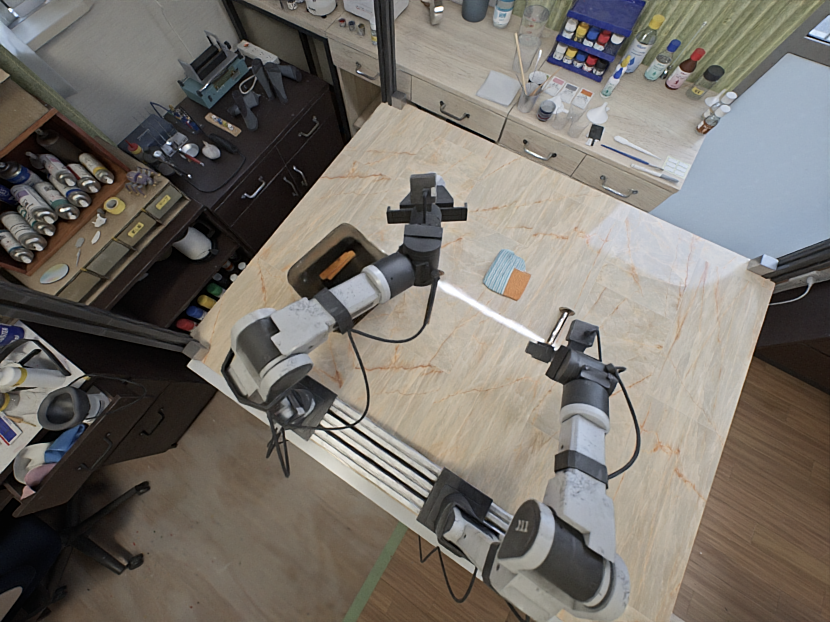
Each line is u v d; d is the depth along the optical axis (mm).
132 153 1078
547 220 887
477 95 988
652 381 754
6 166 905
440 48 1054
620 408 738
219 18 1328
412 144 975
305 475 1393
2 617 848
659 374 758
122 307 1279
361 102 1446
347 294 384
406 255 430
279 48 1629
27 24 950
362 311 404
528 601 305
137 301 1296
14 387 808
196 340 798
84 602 1277
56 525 1358
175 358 1403
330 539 1321
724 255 845
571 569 273
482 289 831
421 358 782
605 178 965
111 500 1382
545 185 921
